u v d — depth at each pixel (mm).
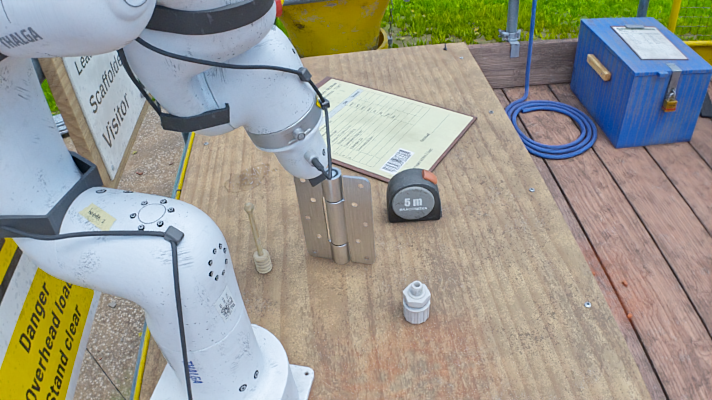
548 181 1998
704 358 1367
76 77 593
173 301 360
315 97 518
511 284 646
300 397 548
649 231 1763
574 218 1839
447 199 770
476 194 774
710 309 1488
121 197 376
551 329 592
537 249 685
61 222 365
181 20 356
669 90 1937
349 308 639
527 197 761
